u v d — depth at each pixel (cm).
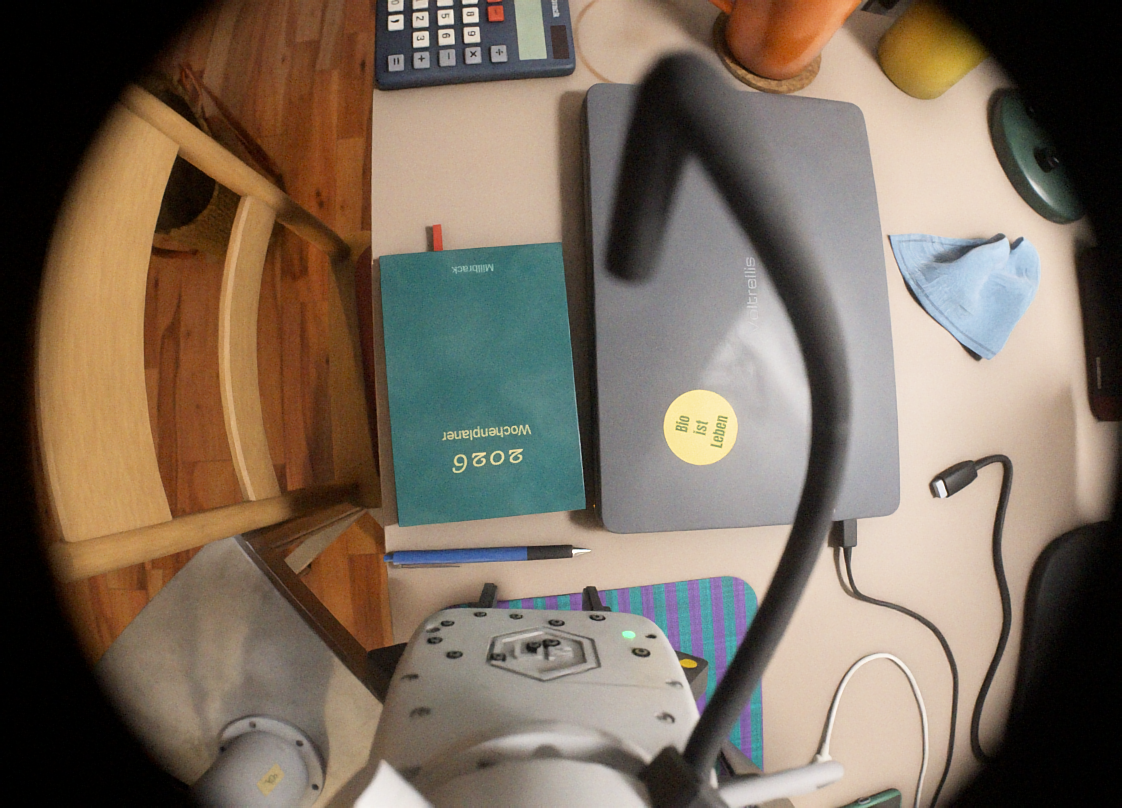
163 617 45.6
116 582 98.8
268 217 45.2
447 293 32.0
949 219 36.3
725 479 31.6
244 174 39.9
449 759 9.8
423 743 11.0
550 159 34.3
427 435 31.5
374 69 33.7
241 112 105.7
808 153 33.1
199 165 35.7
